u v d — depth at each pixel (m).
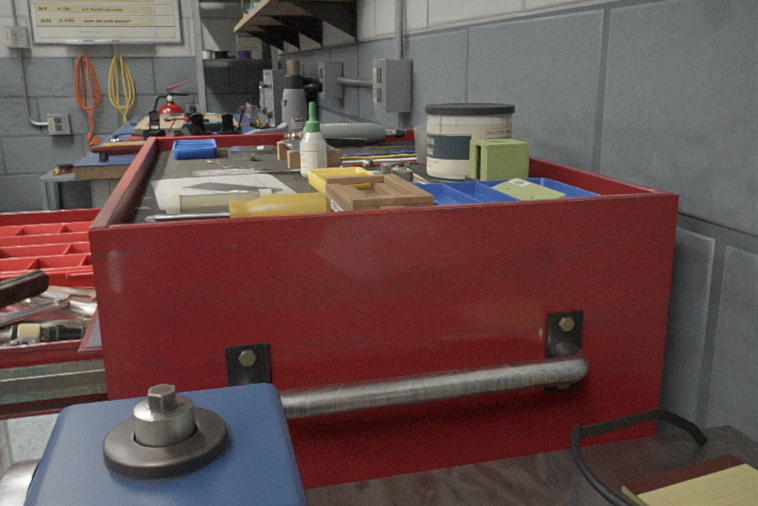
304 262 0.524
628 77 0.707
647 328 0.615
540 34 0.879
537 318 0.585
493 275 0.565
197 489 0.280
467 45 1.118
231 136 1.137
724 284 0.597
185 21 3.814
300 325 0.535
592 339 0.604
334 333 0.544
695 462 0.531
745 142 0.561
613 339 0.609
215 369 0.527
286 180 0.801
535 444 0.616
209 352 0.523
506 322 0.579
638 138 0.698
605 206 0.575
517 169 0.721
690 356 0.645
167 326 0.510
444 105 0.824
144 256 0.494
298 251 0.521
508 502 0.485
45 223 1.057
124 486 0.283
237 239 0.507
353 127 1.129
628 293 0.601
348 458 0.573
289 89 1.858
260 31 3.294
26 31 3.610
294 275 0.524
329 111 2.332
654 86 0.668
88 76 3.703
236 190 0.712
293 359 0.540
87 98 3.788
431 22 1.271
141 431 0.297
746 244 0.571
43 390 0.543
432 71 1.289
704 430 0.577
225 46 3.895
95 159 1.779
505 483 0.507
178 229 0.495
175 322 0.511
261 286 0.520
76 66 3.679
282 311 0.529
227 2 3.798
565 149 0.840
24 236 0.973
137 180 0.737
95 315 0.573
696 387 0.641
